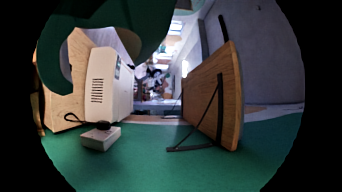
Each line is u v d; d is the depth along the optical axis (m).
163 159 0.210
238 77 0.229
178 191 0.103
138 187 0.107
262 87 1.337
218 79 0.302
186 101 0.676
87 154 0.163
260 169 0.089
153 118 0.732
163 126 0.522
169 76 13.201
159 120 0.670
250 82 1.661
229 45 0.241
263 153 0.139
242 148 0.209
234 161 0.161
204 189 0.099
